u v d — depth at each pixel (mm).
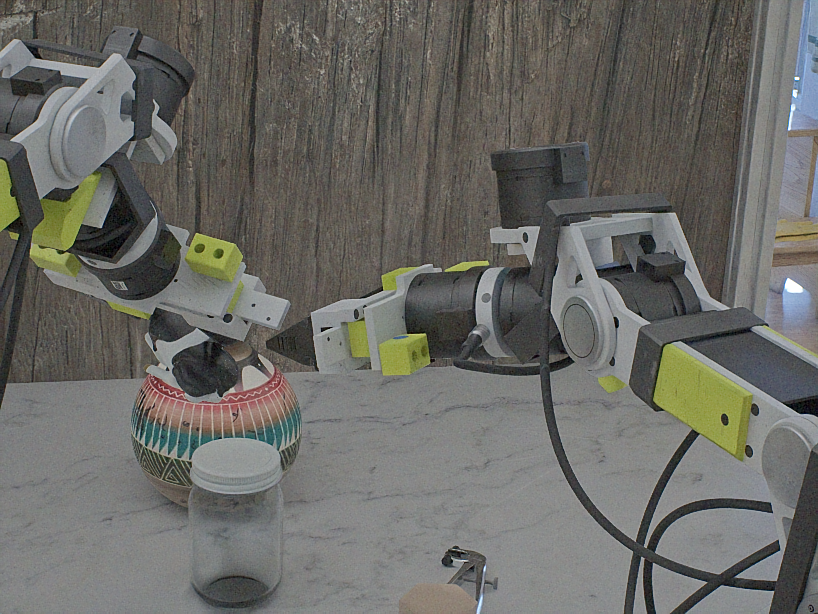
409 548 1554
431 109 1840
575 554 1556
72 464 1684
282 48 1785
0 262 1809
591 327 985
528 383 1918
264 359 1590
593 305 984
